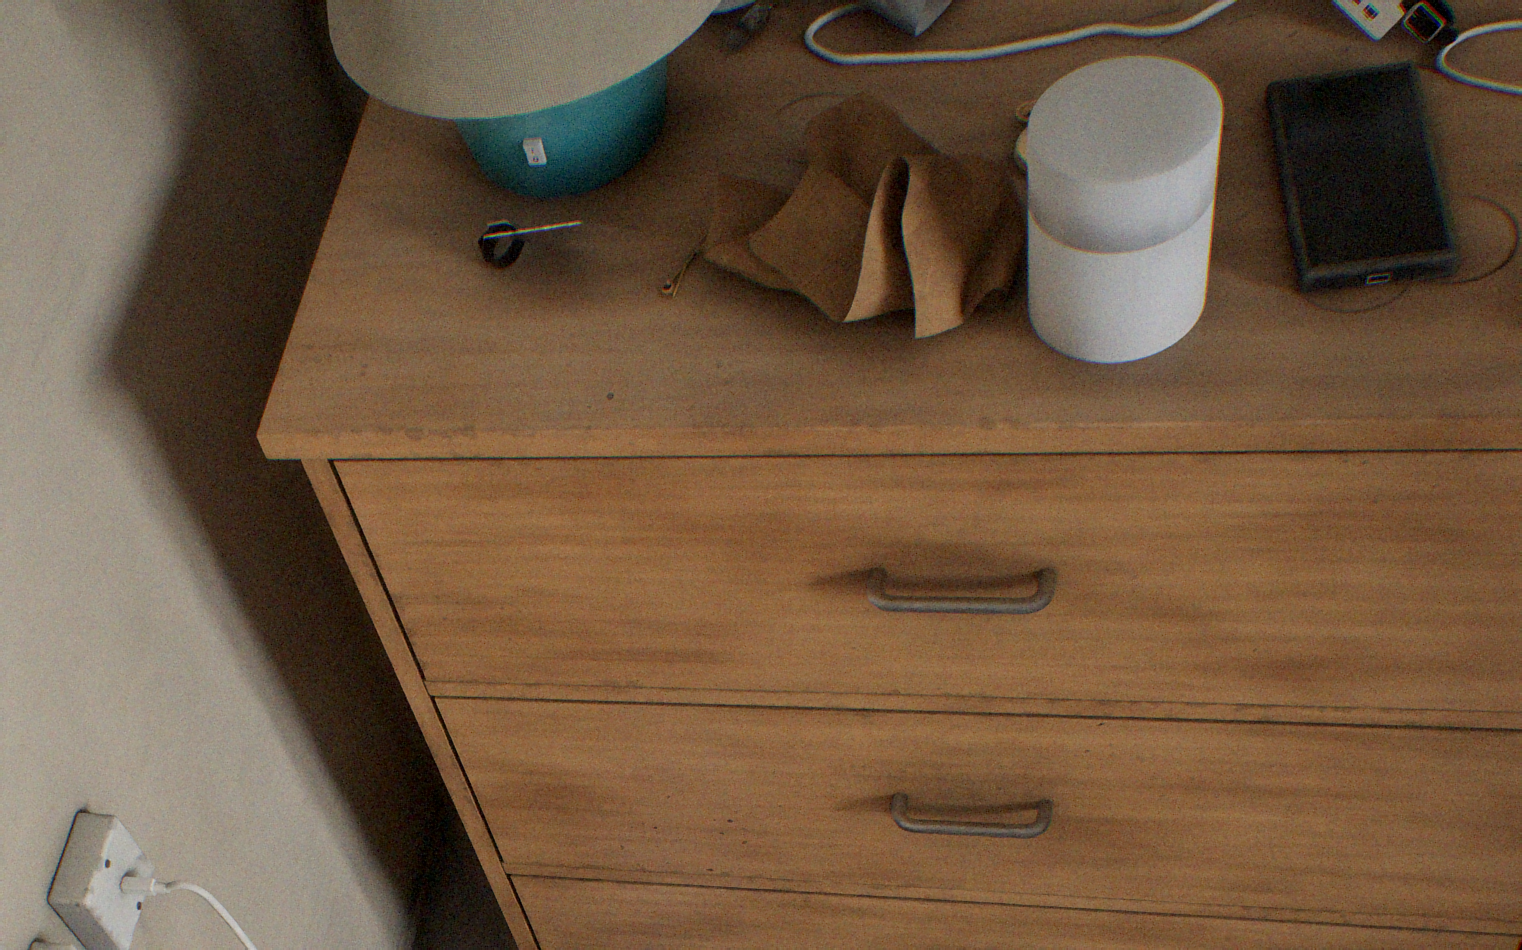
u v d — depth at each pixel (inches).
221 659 61.22
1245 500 43.61
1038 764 53.81
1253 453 42.40
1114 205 38.81
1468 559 43.75
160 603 57.16
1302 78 44.19
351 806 72.29
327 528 68.40
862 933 63.87
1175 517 44.52
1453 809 51.68
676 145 48.94
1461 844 52.94
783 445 44.08
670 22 43.37
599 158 47.82
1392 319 41.05
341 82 66.19
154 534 56.53
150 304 55.38
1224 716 50.39
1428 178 41.90
